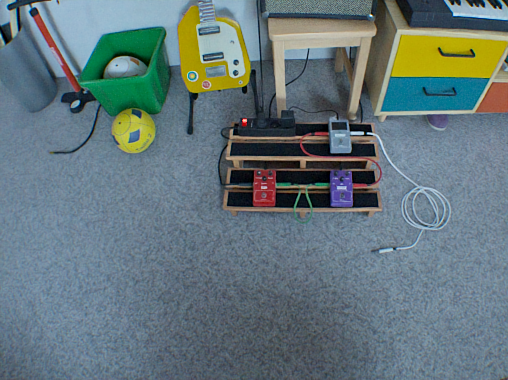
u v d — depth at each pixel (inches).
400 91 45.15
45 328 33.04
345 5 38.40
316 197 42.90
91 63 49.56
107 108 52.55
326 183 42.97
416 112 48.93
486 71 42.07
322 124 47.52
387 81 43.48
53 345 31.85
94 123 53.50
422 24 36.12
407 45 38.60
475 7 36.34
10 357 29.75
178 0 51.00
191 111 54.22
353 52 61.83
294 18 40.92
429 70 41.98
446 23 36.00
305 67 57.54
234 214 43.56
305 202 42.49
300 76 59.86
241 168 45.66
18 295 35.19
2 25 47.46
